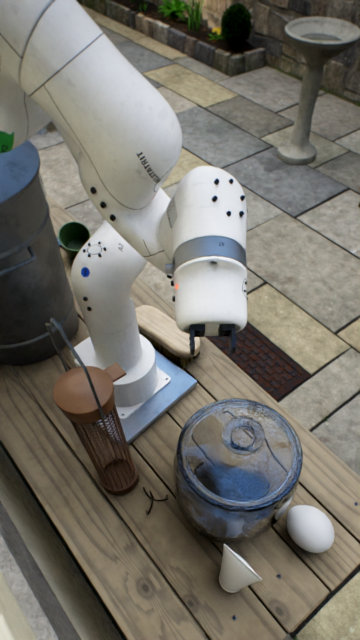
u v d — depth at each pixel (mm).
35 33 294
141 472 661
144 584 571
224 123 2993
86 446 498
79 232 926
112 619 981
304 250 2212
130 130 325
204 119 3026
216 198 358
